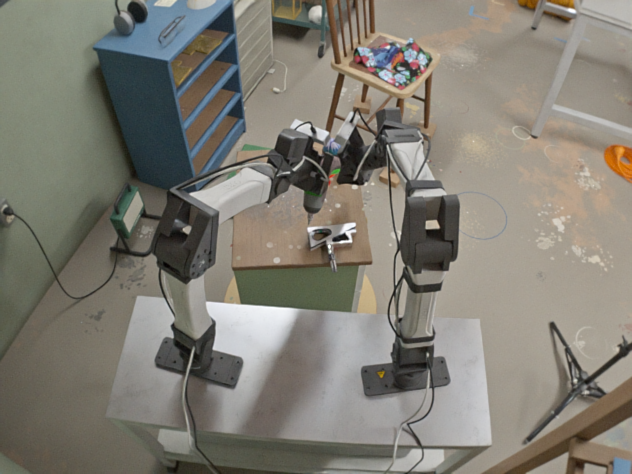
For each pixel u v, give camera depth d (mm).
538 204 2238
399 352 988
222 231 2098
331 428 1012
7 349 1714
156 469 1493
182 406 1030
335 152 1376
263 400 1047
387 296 1924
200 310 938
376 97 2683
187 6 1825
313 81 2759
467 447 999
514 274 1996
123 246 2036
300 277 1308
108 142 2022
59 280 1921
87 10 1625
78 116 1783
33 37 1426
